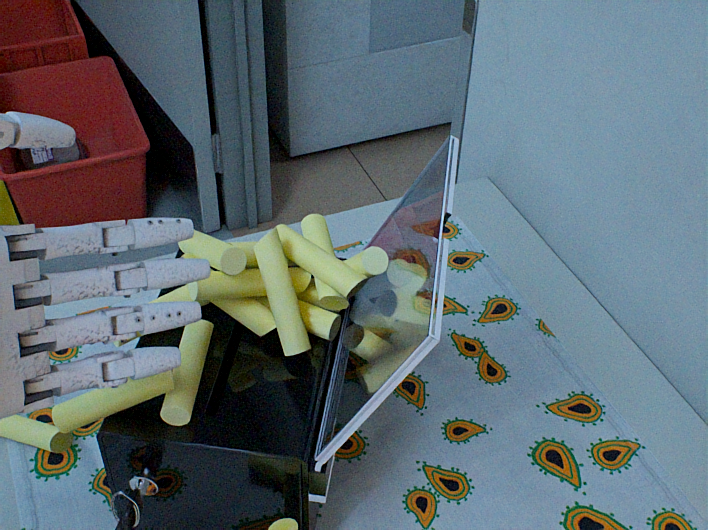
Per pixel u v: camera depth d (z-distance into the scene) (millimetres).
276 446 469
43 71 2190
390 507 560
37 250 389
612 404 627
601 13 616
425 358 655
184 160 2004
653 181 608
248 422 480
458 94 838
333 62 2146
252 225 2085
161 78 1951
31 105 2225
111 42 2229
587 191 684
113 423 477
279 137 2321
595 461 590
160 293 555
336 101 2221
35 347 377
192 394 479
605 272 689
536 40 699
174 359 422
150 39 1926
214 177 1977
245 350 519
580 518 558
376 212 782
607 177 656
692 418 620
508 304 699
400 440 598
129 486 504
